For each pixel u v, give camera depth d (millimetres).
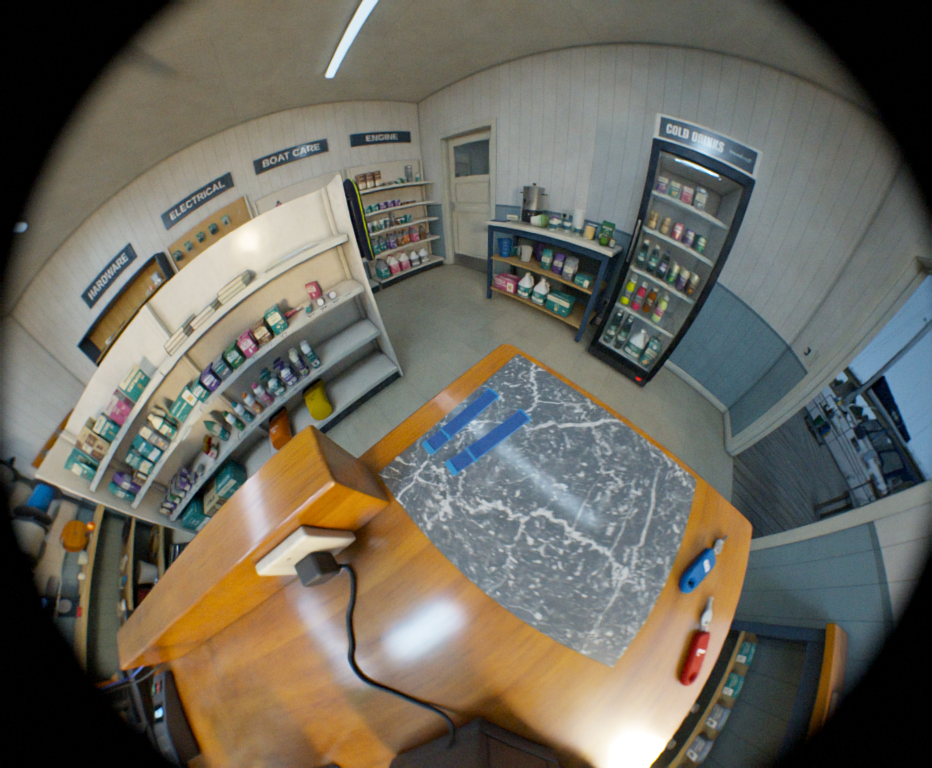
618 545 156
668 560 124
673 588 96
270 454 928
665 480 195
